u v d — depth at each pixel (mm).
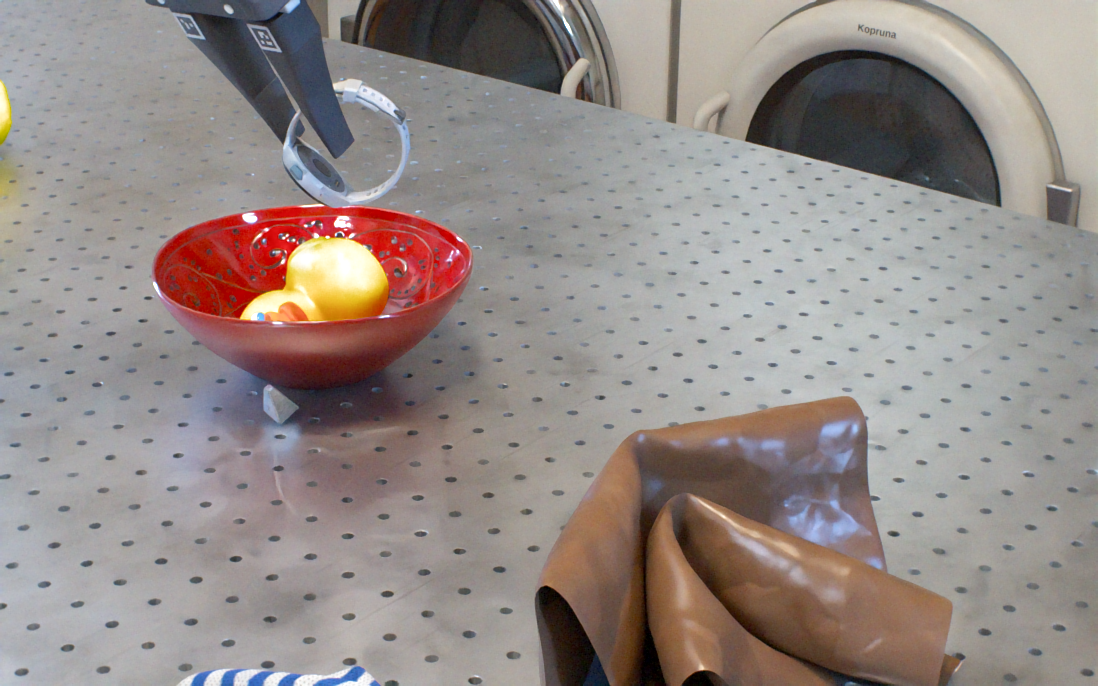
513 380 1030
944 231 1252
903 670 737
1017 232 1253
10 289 1143
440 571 844
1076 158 1935
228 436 964
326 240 1013
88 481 917
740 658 706
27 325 1098
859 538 828
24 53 1649
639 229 1248
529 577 840
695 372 1042
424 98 1522
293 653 781
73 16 1772
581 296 1141
